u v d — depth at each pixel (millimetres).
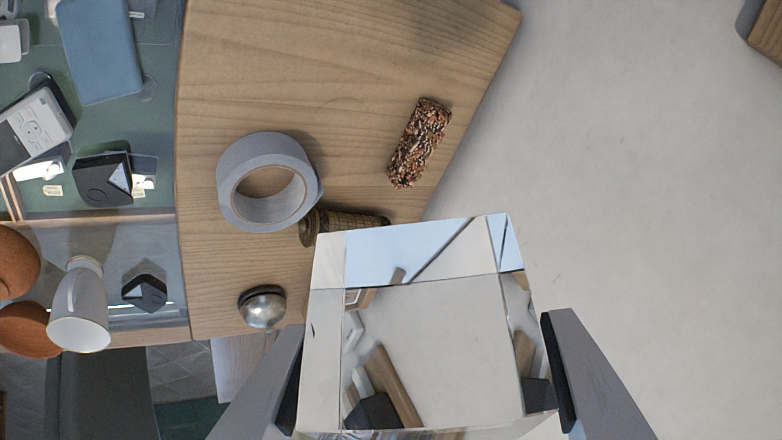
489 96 483
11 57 160
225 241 441
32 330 342
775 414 171
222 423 68
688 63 253
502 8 373
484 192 503
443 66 402
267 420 69
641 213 312
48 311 337
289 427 73
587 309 367
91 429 928
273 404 73
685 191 271
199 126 321
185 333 535
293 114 363
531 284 436
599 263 355
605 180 347
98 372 1138
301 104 359
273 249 493
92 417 969
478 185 512
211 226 414
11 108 183
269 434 67
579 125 369
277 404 74
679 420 257
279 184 420
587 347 73
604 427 54
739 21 198
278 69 320
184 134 318
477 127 507
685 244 272
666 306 287
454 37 378
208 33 264
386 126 431
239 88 315
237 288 516
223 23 264
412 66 385
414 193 544
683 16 246
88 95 229
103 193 288
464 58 406
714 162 244
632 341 317
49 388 1064
